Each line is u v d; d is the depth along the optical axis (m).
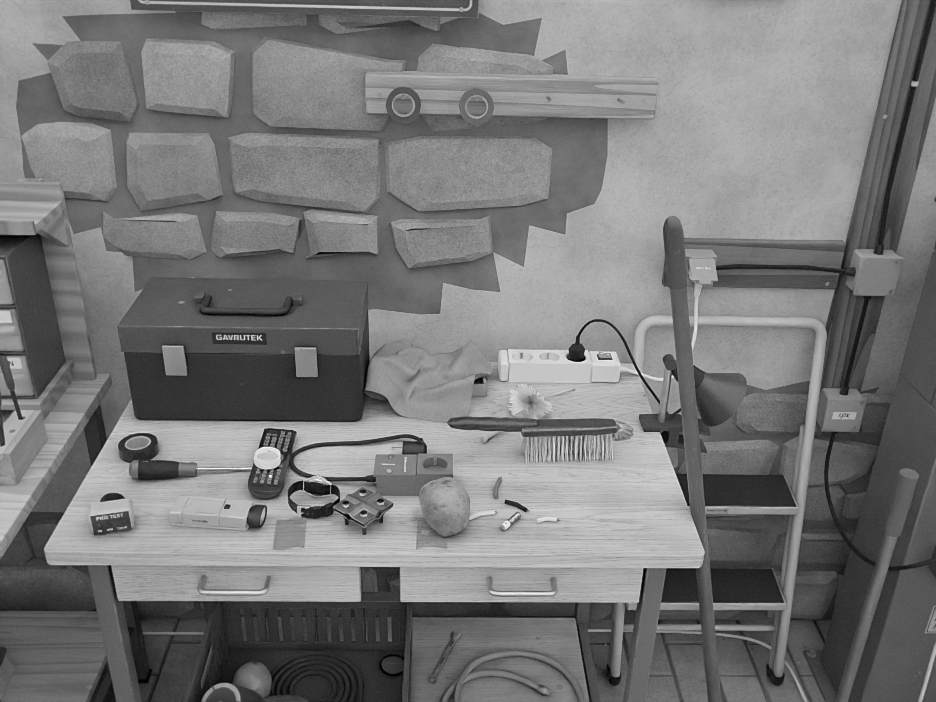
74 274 1.673
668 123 1.735
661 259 1.861
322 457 1.533
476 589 1.398
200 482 1.464
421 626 2.052
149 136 1.730
